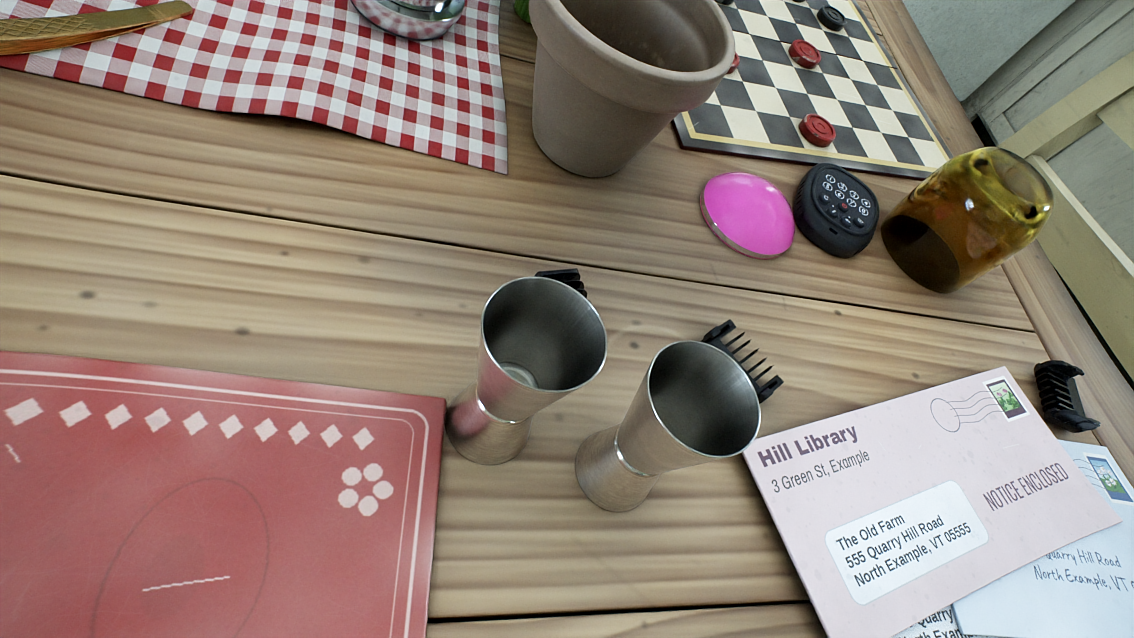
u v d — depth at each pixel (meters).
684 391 0.265
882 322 0.429
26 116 0.289
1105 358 0.503
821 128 0.507
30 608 0.204
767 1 0.607
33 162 0.279
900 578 0.316
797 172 0.485
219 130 0.319
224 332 0.269
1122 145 1.823
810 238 0.444
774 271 0.416
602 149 0.366
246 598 0.220
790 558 0.311
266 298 0.283
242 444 0.245
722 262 0.403
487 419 0.258
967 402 0.403
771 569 0.304
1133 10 1.877
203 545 0.224
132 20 0.328
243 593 0.221
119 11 0.328
